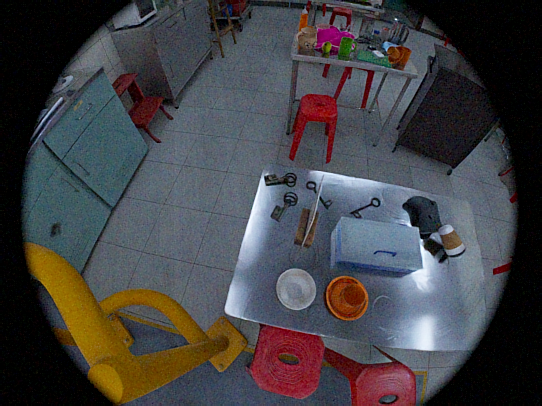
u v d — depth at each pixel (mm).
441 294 648
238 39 3101
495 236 1542
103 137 1361
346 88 2451
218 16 3129
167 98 2116
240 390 1100
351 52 1419
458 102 1353
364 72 2656
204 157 1907
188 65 2223
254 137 2030
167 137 2033
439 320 609
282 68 2650
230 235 1551
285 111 2219
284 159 1900
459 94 1306
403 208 806
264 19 3557
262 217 783
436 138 1659
